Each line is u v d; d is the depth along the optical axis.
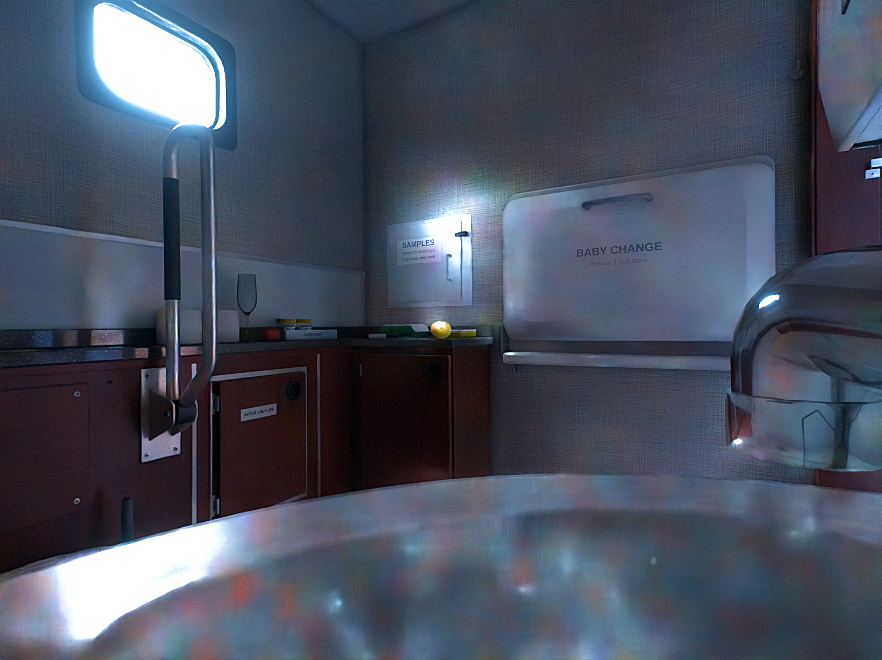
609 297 1.592
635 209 1.553
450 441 1.663
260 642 0.213
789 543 0.254
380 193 2.201
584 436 1.752
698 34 1.576
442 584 0.253
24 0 1.182
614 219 1.584
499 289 1.914
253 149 1.724
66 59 1.250
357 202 2.203
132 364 1.198
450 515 0.271
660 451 1.629
